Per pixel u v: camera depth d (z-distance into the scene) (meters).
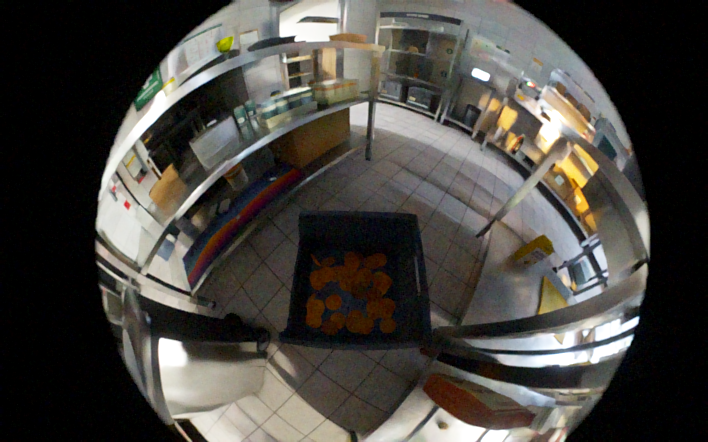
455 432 0.287
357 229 0.696
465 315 0.530
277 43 0.214
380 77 2.067
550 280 0.614
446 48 1.078
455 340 0.668
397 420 0.342
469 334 0.407
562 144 0.266
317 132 0.795
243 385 0.343
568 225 1.287
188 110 0.296
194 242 0.581
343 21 0.340
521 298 0.563
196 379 0.145
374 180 1.138
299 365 0.568
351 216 0.613
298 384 0.518
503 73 0.924
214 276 0.700
